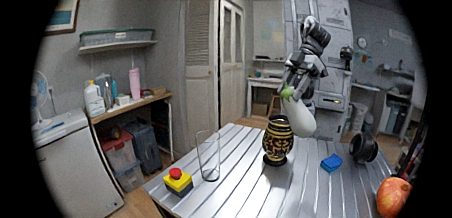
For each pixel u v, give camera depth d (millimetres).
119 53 1209
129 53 1330
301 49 371
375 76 1859
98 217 557
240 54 2543
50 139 328
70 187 416
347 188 344
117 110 897
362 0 1444
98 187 639
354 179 371
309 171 485
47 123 393
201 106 1458
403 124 1381
